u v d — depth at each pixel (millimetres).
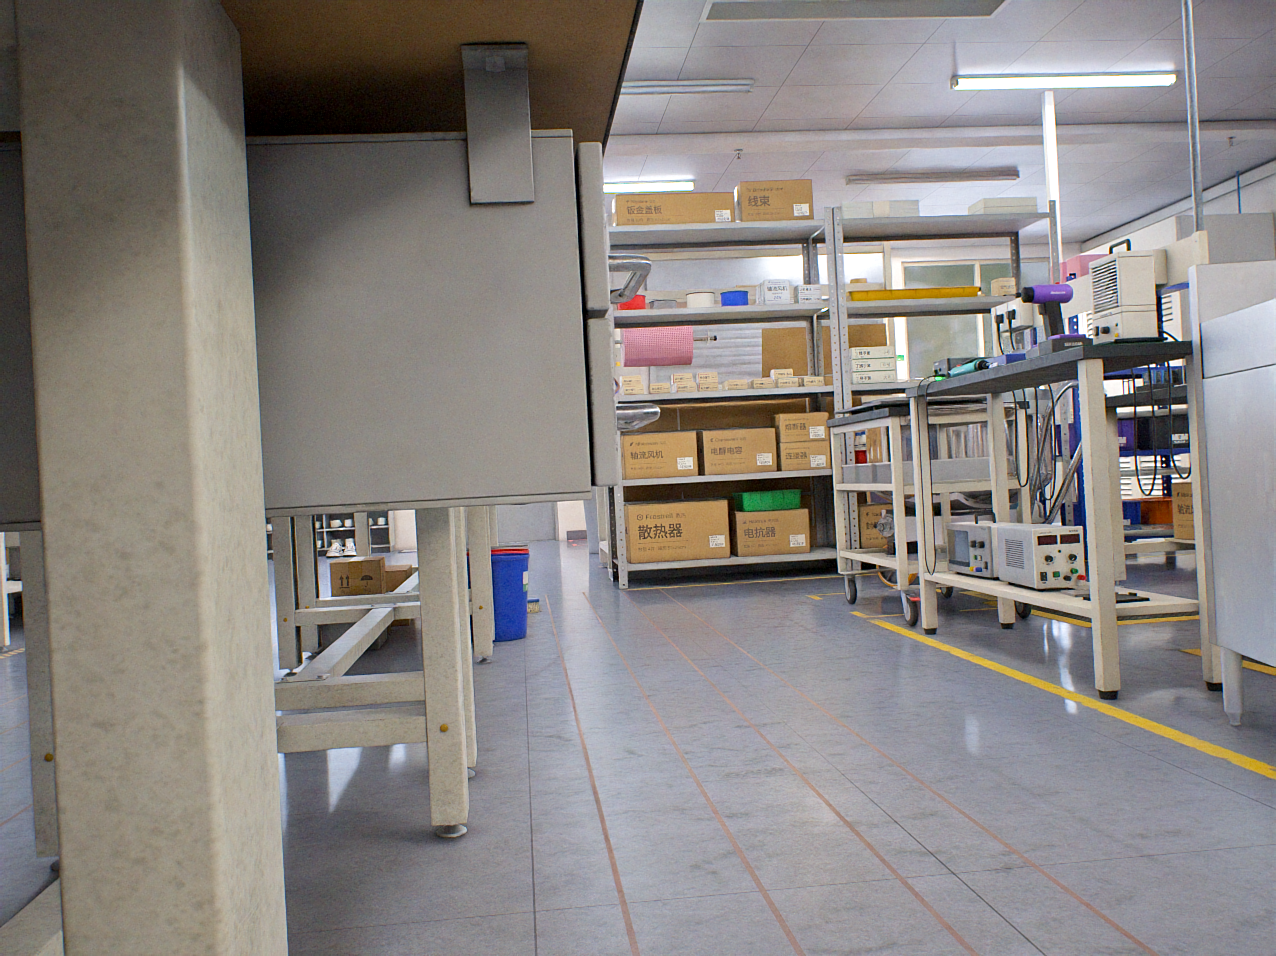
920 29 5688
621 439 6002
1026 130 7432
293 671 3604
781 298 5994
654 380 11077
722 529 5969
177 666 401
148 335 401
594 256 556
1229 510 2236
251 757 451
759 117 6962
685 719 2644
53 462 397
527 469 551
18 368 528
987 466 4068
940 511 5287
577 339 554
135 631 399
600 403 556
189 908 400
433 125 641
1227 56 6322
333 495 542
